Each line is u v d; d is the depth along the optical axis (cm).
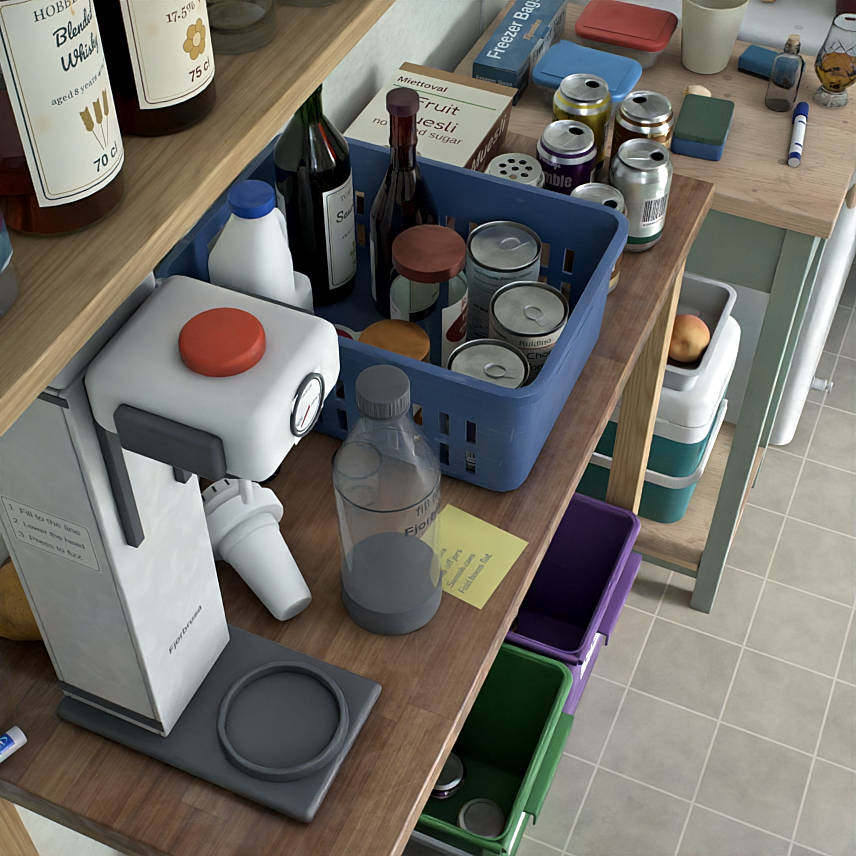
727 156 164.1
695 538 214.9
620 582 182.8
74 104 67.2
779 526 231.4
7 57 63.7
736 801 195.3
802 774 198.4
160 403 69.4
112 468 78.7
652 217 138.9
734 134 167.3
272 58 85.2
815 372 258.1
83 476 77.8
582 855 189.5
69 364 71.8
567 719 167.9
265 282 116.1
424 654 107.7
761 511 233.7
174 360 70.9
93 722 101.5
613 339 133.7
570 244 128.4
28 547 87.5
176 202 74.7
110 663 95.1
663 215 140.2
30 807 106.9
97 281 69.9
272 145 131.4
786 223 157.8
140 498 84.4
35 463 79.1
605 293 126.9
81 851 147.8
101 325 70.3
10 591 104.0
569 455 122.8
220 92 82.4
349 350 111.5
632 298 138.1
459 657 107.5
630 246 141.6
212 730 101.0
